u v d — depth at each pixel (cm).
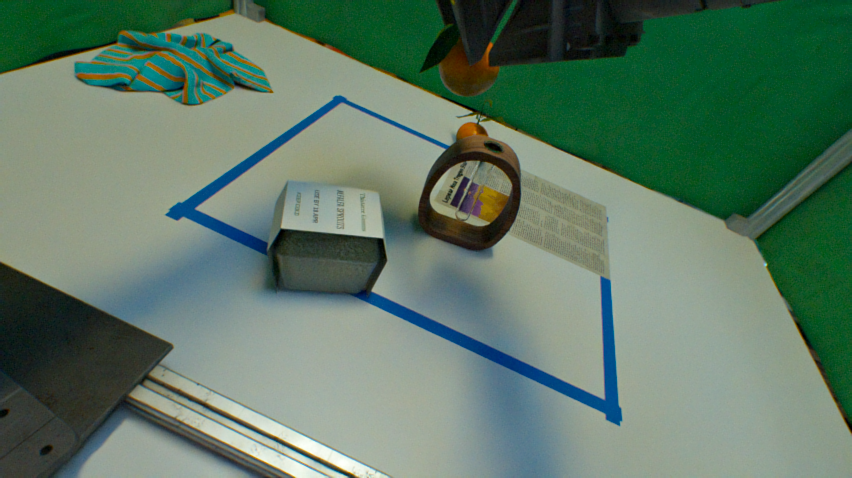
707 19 66.7
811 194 75.5
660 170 83.2
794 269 70.7
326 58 85.3
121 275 38.3
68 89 54.8
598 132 83.3
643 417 44.2
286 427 30.5
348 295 44.3
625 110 79.3
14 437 24.3
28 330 29.5
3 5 50.8
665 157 81.2
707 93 72.2
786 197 75.8
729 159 78.7
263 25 87.8
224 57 71.8
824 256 66.5
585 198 74.9
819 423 51.4
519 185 46.9
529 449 37.9
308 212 37.2
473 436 37.2
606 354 49.1
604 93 78.3
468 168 70.4
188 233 43.9
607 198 77.5
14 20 52.6
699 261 70.9
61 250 38.4
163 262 40.6
